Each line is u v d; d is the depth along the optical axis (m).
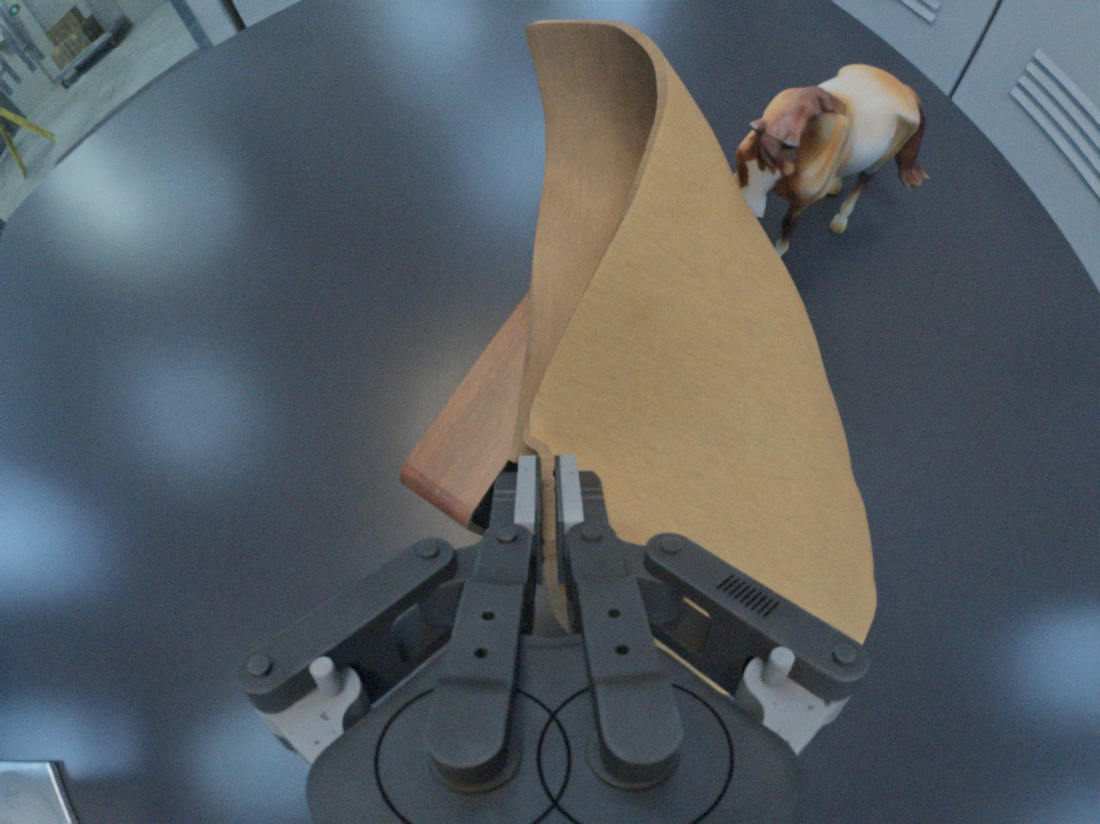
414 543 0.117
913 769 0.187
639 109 0.175
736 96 0.341
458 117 0.351
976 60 0.332
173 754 0.220
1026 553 0.215
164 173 0.389
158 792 0.210
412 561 0.111
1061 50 0.210
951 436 0.244
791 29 0.379
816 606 0.191
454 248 0.309
